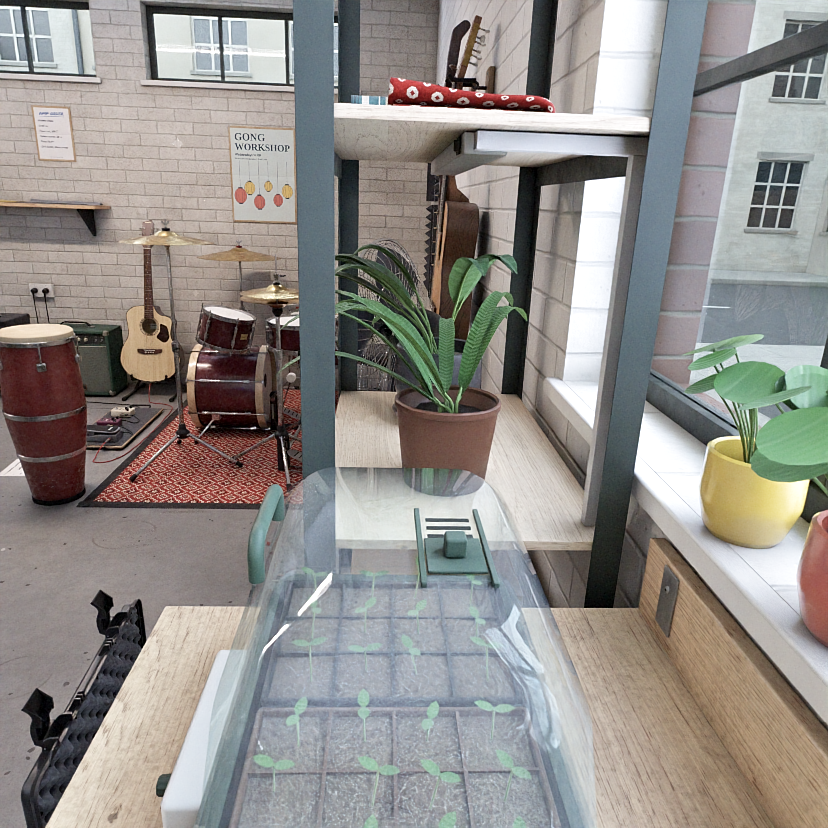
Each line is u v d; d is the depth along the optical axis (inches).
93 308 172.85
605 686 23.25
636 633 26.25
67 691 67.76
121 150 160.91
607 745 20.68
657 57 37.02
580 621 26.88
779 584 19.99
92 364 163.37
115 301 172.52
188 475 120.81
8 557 92.04
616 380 26.15
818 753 16.35
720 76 31.40
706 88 32.99
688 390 22.42
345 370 49.65
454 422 30.72
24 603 81.93
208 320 127.13
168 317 163.50
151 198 164.76
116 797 18.27
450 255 74.92
